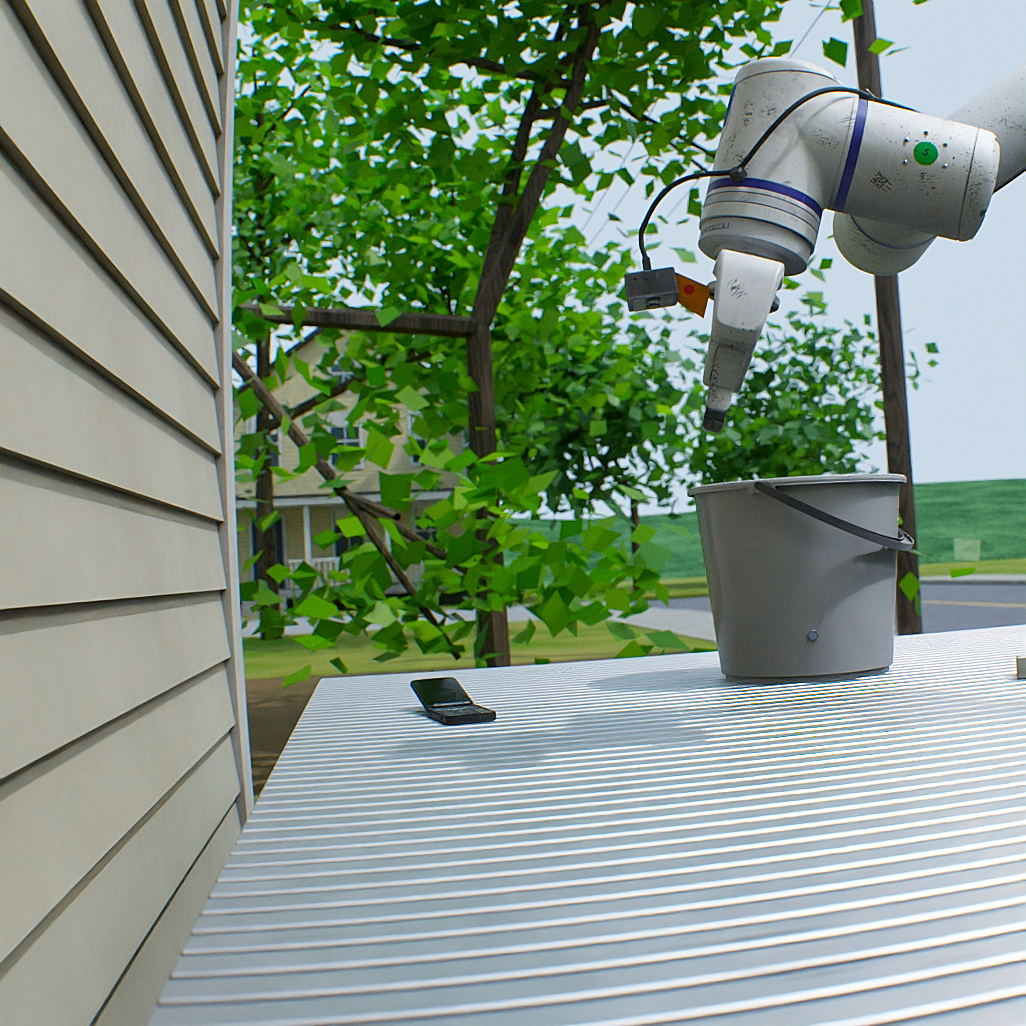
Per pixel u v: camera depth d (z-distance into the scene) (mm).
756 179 987
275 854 666
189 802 1430
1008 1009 387
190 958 471
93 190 1041
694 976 444
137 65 1211
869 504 1477
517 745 1075
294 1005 418
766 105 997
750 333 920
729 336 923
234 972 457
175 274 1537
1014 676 1376
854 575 1467
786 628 1459
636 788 839
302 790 874
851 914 512
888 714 1138
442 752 1046
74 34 936
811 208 1004
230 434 1969
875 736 1009
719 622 1529
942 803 726
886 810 719
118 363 1141
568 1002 428
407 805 808
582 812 764
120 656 1110
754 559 1468
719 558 1507
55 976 774
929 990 412
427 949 488
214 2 1832
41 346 887
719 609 1523
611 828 713
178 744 1377
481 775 920
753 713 1208
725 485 1473
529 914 537
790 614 1457
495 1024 400
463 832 717
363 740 1139
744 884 573
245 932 519
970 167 996
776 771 875
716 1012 410
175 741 1362
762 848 644
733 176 987
